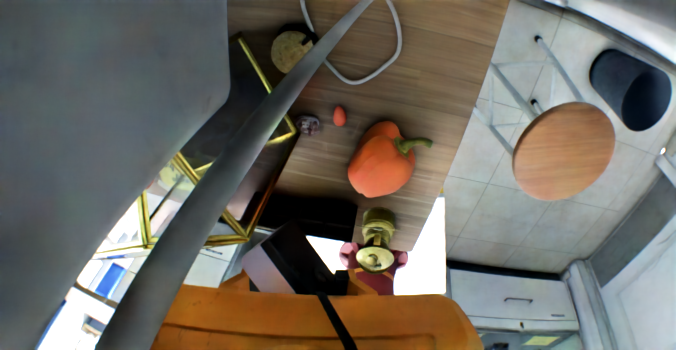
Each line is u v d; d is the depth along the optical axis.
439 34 0.296
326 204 0.470
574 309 1.606
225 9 0.091
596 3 0.063
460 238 1.800
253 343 0.131
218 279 1.543
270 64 0.348
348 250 0.863
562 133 0.619
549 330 1.494
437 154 0.393
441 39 0.300
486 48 0.295
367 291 0.196
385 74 0.336
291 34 0.295
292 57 0.297
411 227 0.489
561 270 1.885
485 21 0.277
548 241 1.711
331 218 0.448
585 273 1.693
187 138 0.089
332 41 0.087
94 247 0.054
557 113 0.597
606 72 0.899
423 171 0.414
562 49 1.009
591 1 0.065
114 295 1.323
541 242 1.725
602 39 0.930
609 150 0.615
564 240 1.685
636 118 0.893
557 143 0.638
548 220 1.598
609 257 1.547
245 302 0.158
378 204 0.467
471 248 1.846
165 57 0.067
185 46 0.075
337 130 0.394
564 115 0.593
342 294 0.214
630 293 1.276
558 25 0.955
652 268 1.158
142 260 1.532
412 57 0.318
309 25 0.308
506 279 1.787
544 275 1.894
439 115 0.357
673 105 0.983
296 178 0.459
